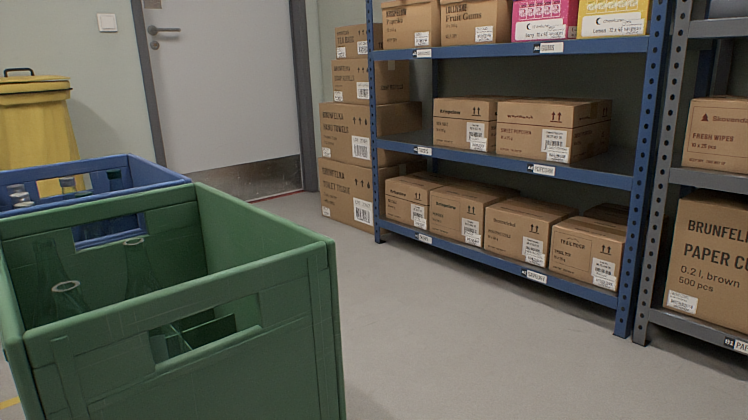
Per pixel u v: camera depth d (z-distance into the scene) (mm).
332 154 2610
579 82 1869
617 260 1473
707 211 1256
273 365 505
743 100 1171
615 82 1765
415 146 2001
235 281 456
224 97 2870
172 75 2654
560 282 1611
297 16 2987
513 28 1575
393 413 1205
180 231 805
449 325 1597
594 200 1926
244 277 462
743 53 1452
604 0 1341
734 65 1477
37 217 668
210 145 2873
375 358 1434
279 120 3136
